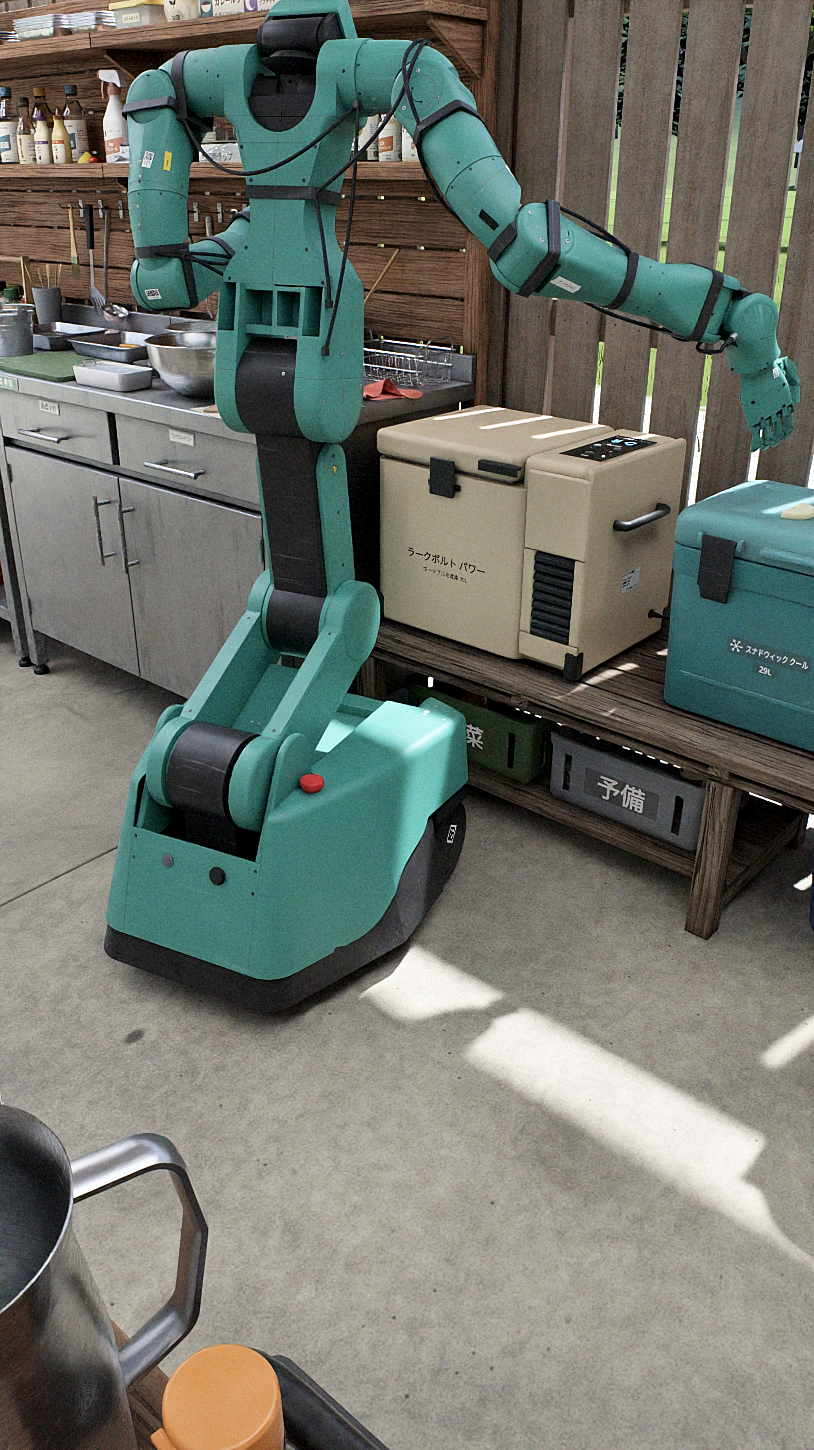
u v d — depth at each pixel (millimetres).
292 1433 448
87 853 2316
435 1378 1311
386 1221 1512
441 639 2330
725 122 2028
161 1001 1909
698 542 1872
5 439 2811
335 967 1865
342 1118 1677
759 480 2053
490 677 2169
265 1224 1506
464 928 2098
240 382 1730
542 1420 1265
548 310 2416
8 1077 1745
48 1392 381
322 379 1678
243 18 2366
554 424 2275
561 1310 1392
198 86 1641
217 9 2451
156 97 1664
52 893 2188
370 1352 1340
